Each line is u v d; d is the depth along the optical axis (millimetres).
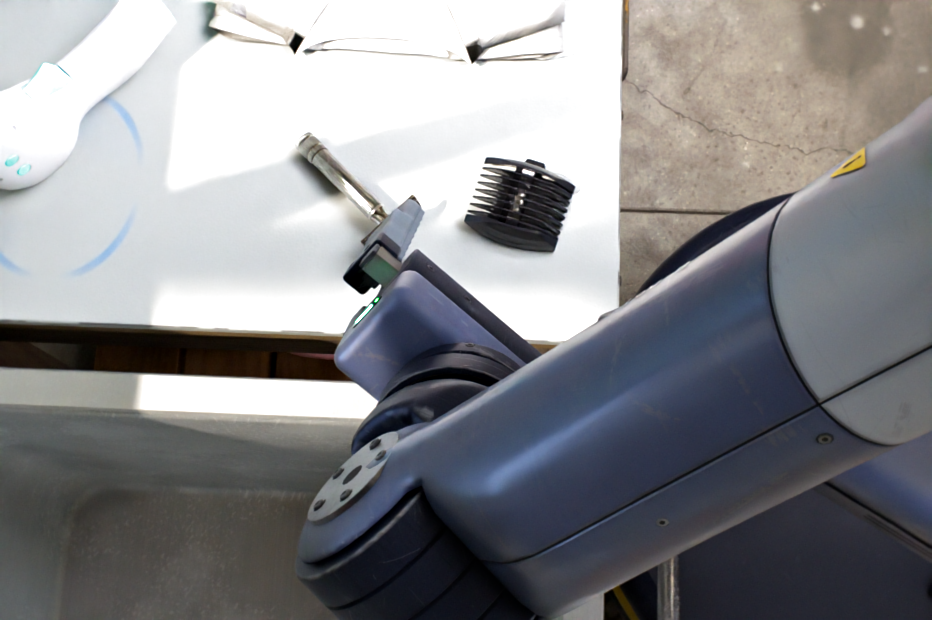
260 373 1390
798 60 1657
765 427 317
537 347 774
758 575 1236
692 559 1242
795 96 1643
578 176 780
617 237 768
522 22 795
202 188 788
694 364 323
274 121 798
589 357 350
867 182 304
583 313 756
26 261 780
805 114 1636
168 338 901
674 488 333
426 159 787
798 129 1630
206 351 1399
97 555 1033
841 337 301
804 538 1243
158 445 847
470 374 472
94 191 791
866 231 298
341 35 806
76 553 1034
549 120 791
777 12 1677
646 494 337
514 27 795
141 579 1026
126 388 752
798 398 310
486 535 364
